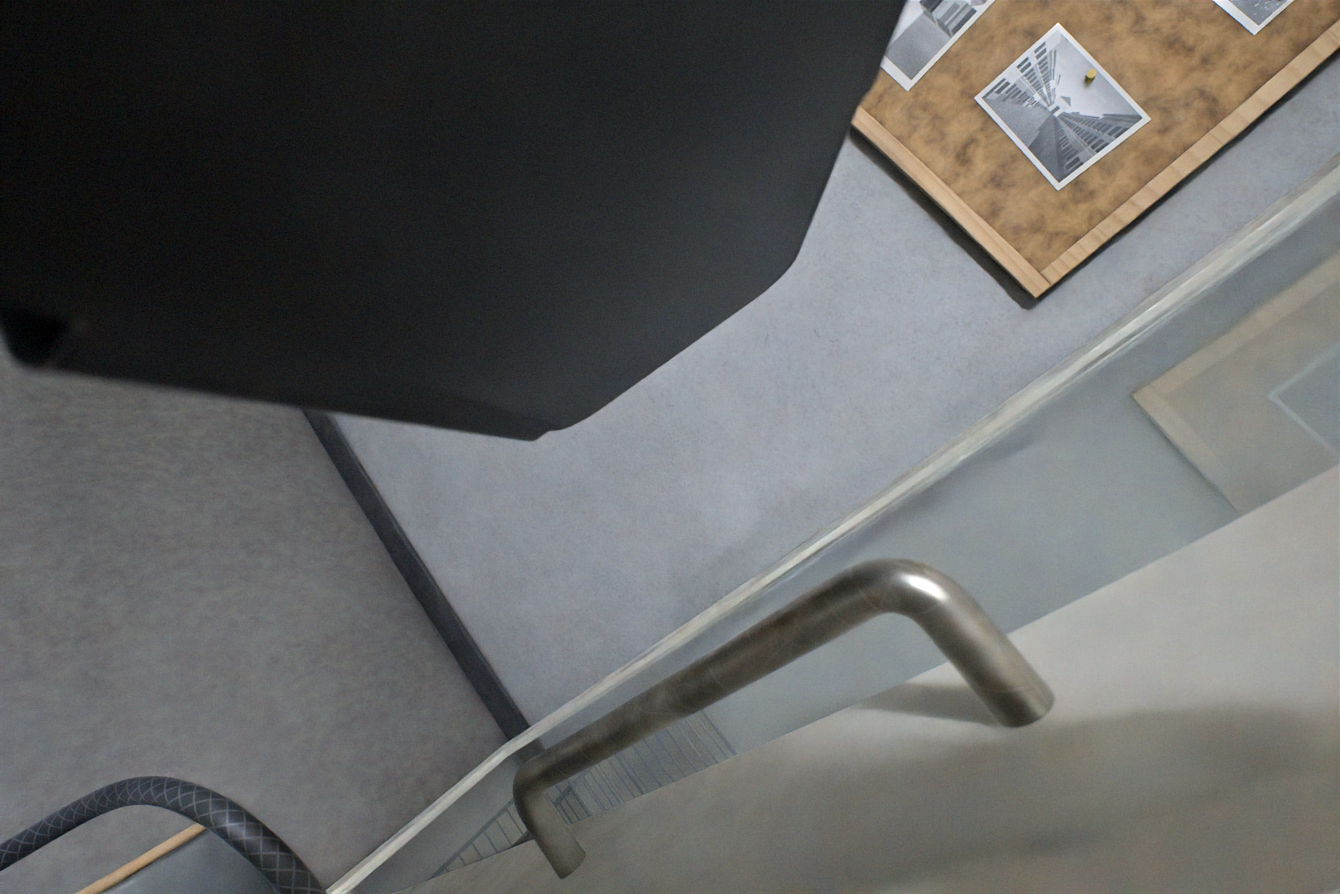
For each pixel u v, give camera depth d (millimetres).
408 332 52
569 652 973
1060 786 74
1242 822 55
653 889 129
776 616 117
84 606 801
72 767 682
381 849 733
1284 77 366
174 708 799
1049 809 72
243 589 973
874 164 555
